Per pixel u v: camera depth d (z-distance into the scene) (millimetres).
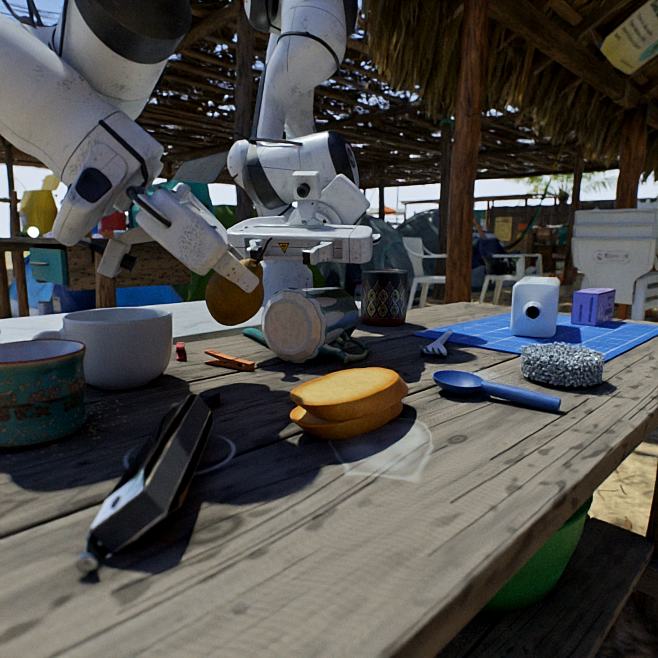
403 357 696
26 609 216
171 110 6818
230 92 5917
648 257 2802
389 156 10718
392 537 272
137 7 404
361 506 303
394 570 244
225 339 804
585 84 5156
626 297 2956
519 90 4458
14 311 4833
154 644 198
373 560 252
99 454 372
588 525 1062
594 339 827
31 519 285
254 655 193
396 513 296
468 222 3258
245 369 612
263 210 1140
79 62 446
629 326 963
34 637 200
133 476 264
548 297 810
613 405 498
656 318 5140
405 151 9875
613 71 4817
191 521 285
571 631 770
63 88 415
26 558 250
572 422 450
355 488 325
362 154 10280
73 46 438
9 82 398
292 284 1161
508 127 7645
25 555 252
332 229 653
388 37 3143
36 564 245
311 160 738
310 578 238
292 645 198
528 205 14721
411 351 735
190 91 6037
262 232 648
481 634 764
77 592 226
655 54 4794
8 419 368
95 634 202
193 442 334
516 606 802
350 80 5555
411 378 590
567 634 764
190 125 7821
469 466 359
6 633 202
